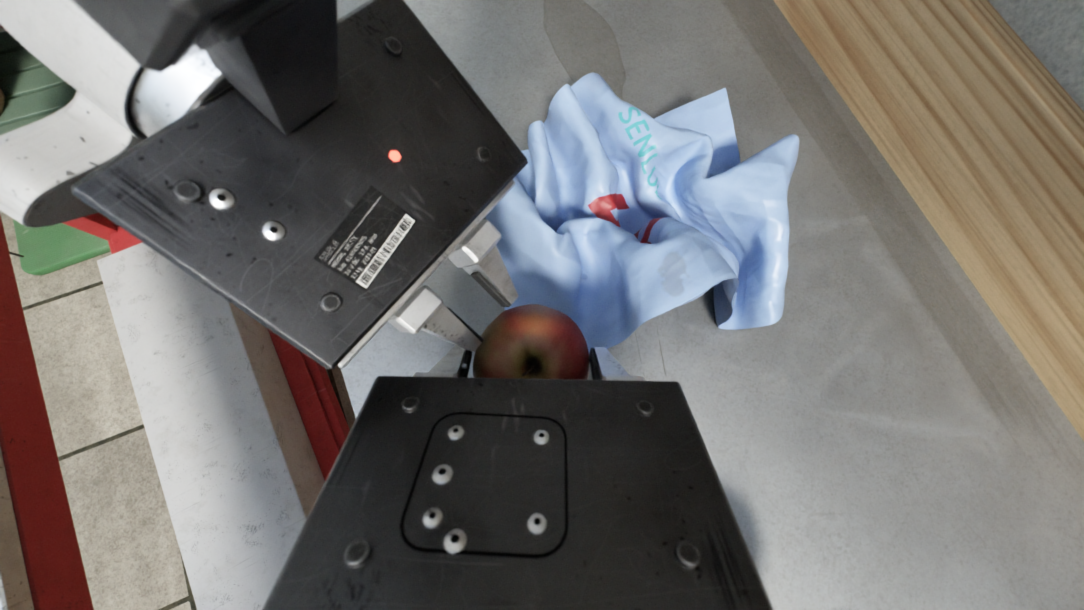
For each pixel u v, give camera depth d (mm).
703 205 256
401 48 138
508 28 336
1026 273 266
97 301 1065
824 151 320
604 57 333
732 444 259
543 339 178
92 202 98
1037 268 260
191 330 745
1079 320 251
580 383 146
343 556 94
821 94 335
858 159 320
